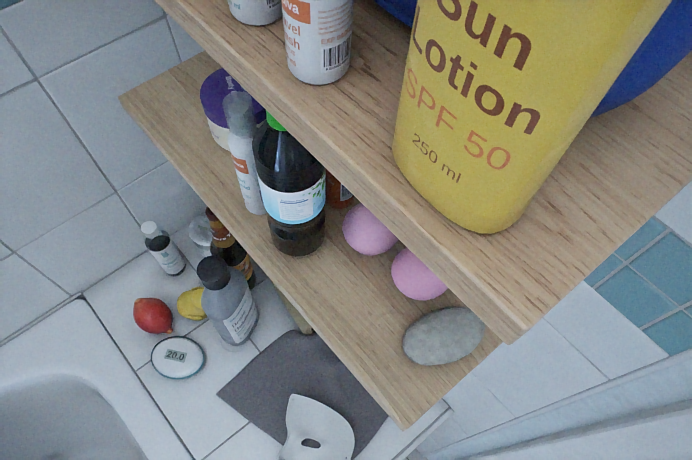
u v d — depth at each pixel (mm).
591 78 120
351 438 826
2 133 642
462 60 137
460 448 1050
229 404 892
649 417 438
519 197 169
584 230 197
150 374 918
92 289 991
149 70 718
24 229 779
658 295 353
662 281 343
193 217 1059
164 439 869
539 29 114
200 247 980
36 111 650
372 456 861
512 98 133
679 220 304
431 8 138
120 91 711
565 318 459
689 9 151
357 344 489
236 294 787
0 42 564
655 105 226
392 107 224
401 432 879
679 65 237
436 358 462
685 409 394
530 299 184
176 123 607
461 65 139
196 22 252
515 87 129
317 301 508
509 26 119
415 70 160
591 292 408
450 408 899
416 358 467
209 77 556
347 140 215
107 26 630
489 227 188
